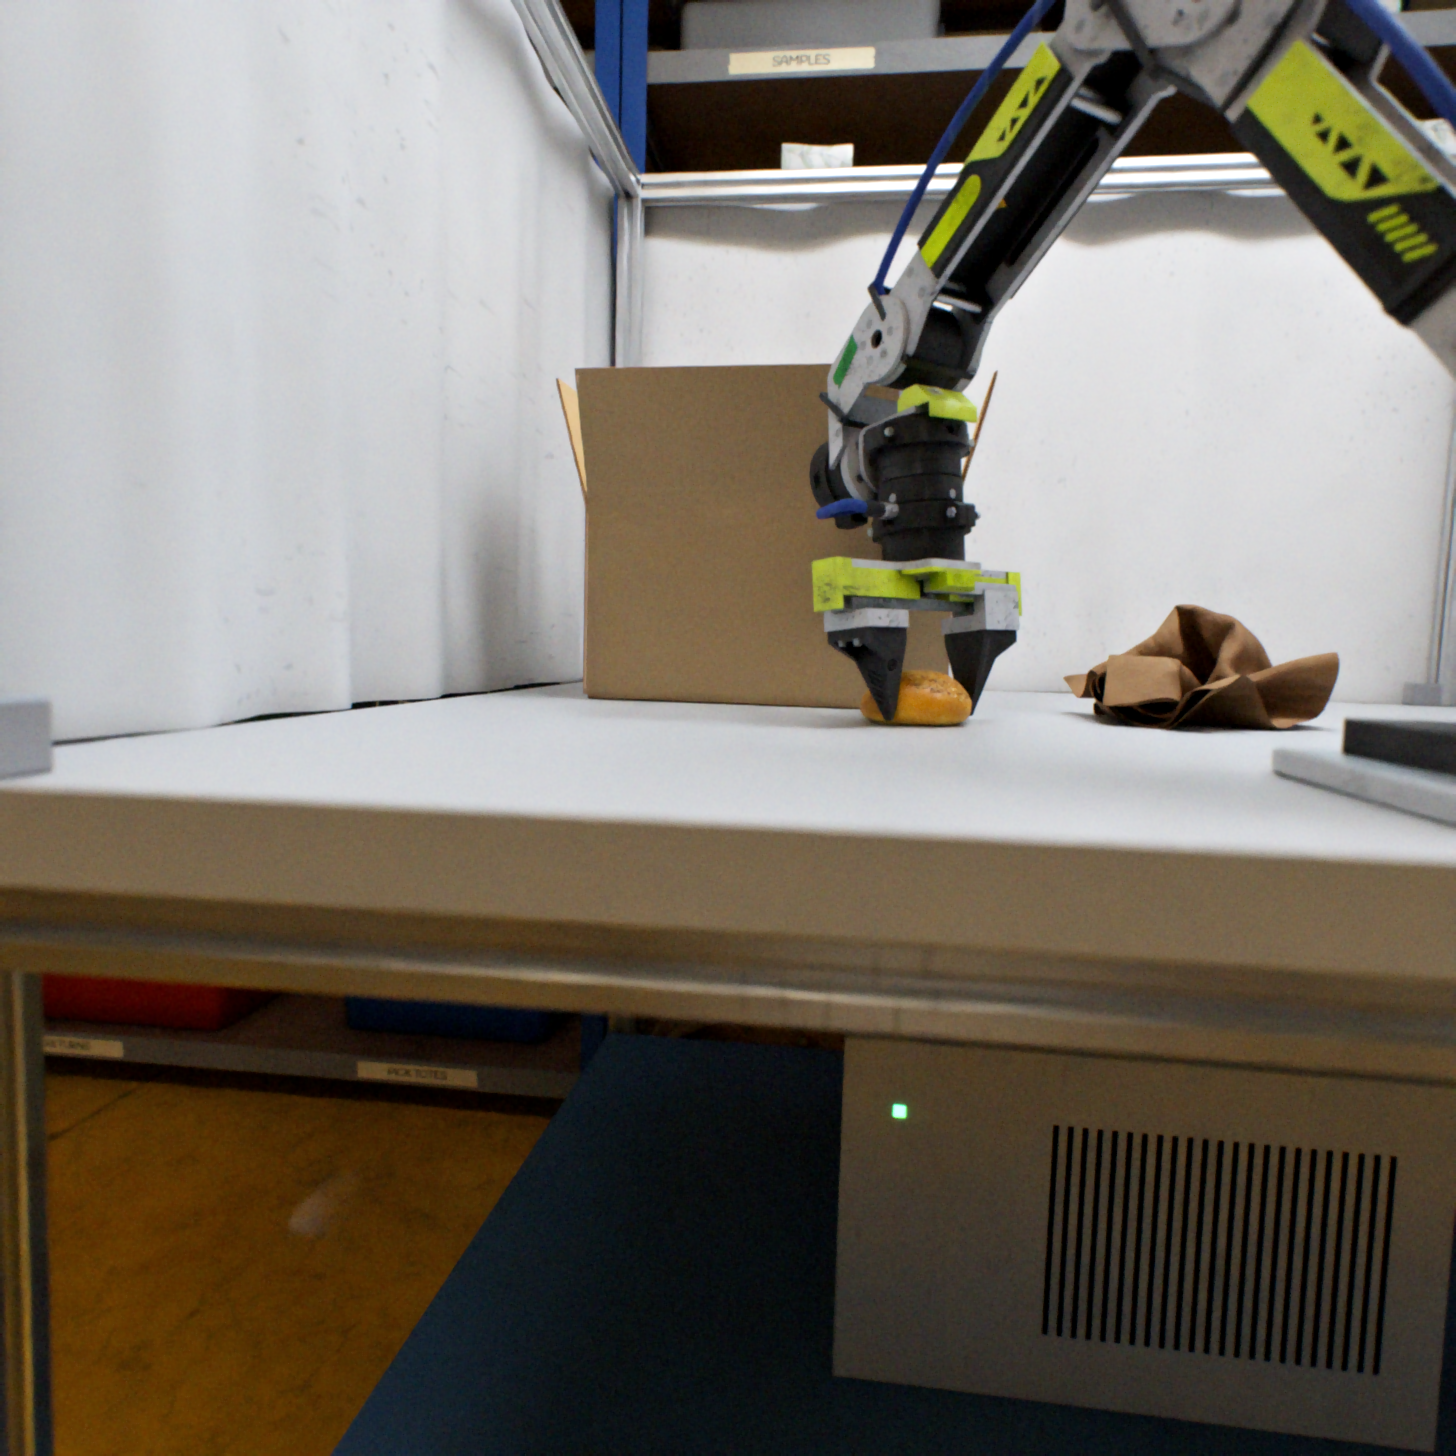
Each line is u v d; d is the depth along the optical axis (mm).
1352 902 268
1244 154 1176
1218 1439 687
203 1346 1062
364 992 318
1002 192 566
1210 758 506
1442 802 317
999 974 292
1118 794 366
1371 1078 668
